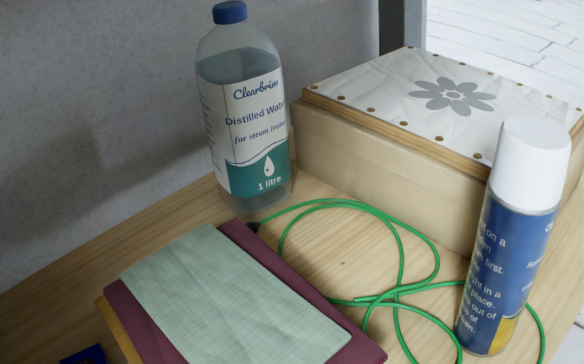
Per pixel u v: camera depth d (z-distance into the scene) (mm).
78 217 610
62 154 558
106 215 642
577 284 437
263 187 560
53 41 487
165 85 626
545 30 1734
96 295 488
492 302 348
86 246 555
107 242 559
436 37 1635
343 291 472
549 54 1498
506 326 362
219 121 506
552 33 1706
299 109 584
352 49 861
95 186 611
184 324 383
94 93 557
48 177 555
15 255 555
